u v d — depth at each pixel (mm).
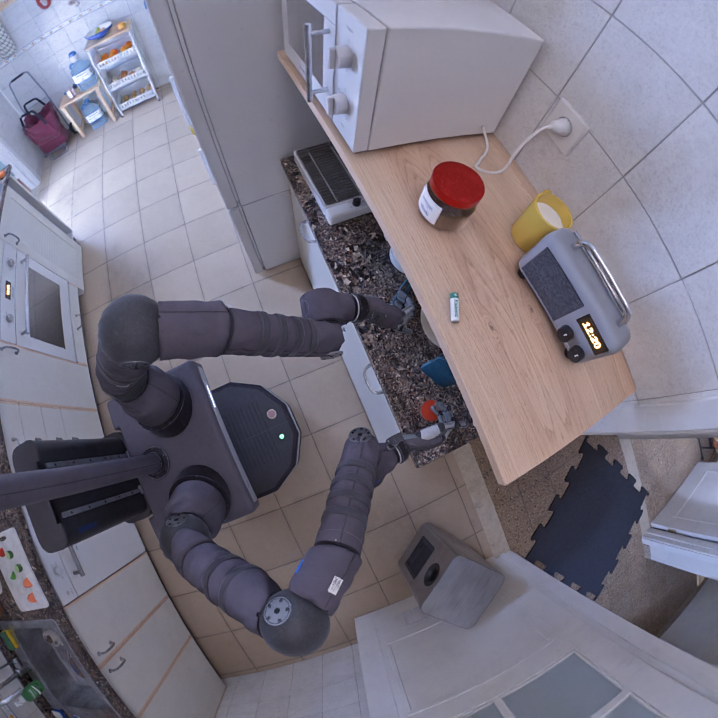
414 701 819
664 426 453
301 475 1720
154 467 701
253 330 442
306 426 1774
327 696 1123
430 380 954
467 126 547
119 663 794
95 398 1686
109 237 1899
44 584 694
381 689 937
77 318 1638
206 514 636
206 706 1040
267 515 1660
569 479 1816
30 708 425
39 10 798
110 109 1992
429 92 434
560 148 460
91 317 1781
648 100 261
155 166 2041
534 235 490
